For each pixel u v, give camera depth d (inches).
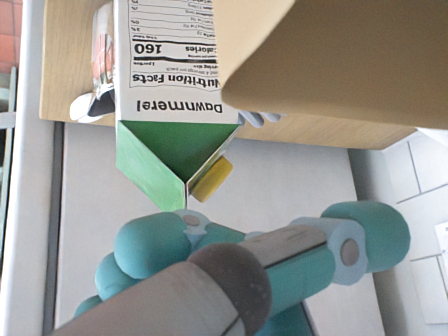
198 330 3.31
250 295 3.77
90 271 24.34
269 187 30.44
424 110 4.49
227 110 9.96
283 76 3.99
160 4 10.49
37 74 27.09
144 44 10.03
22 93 26.45
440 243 27.89
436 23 5.04
